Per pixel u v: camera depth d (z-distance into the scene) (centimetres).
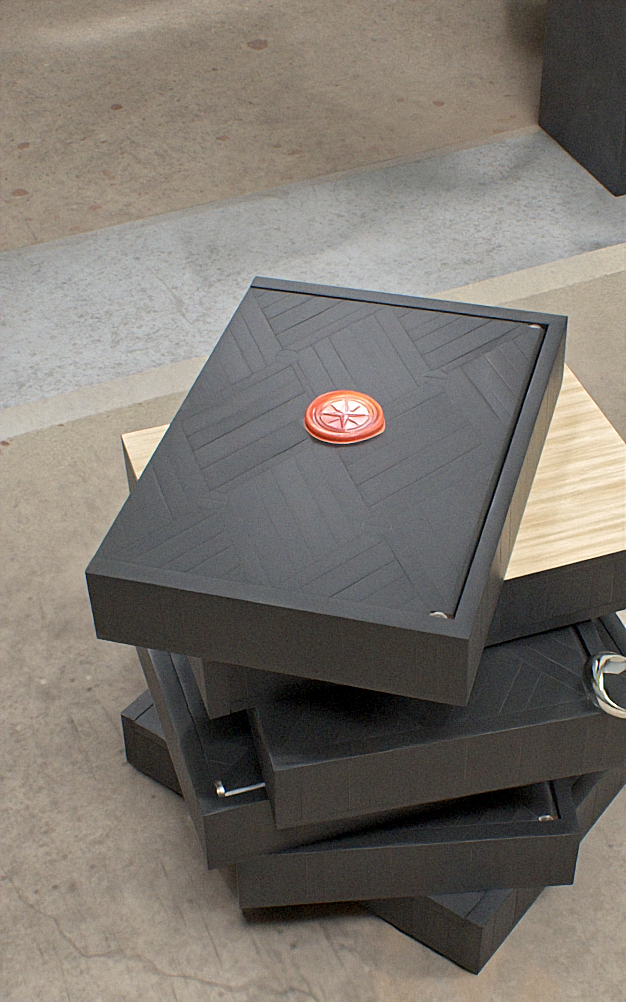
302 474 52.1
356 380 55.8
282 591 48.0
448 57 110.7
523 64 109.8
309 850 54.9
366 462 52.5
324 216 95.0
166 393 83.5
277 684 51.9
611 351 85.7
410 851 55.3
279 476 52.1
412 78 108.5
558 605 53.9
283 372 56.3
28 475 78.9
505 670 53.5
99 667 69.6
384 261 91.4
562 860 56.4
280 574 48.6
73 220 96.0
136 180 99.3
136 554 49.5
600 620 59.4
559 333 57.5
